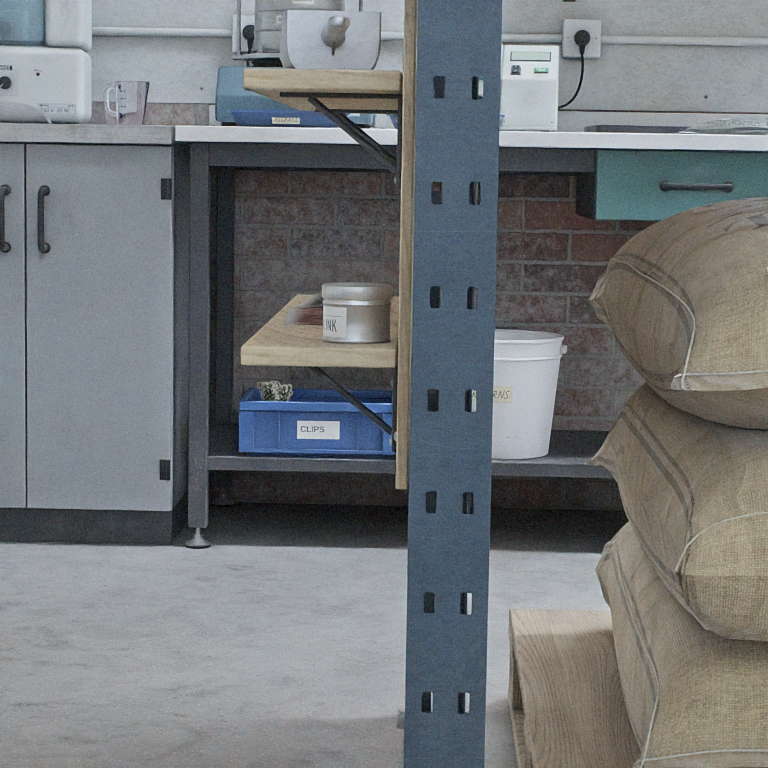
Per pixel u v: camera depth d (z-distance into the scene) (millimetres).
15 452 4132
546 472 4128
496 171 1847
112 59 4616
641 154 4023
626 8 4573
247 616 3544
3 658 3217
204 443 4135
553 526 4487
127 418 4118
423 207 1853
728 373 1912
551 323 4665
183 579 3849
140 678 3107
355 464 4136
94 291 4089
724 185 3979
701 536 1923
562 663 2683
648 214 4037
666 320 2103
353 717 2909
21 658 3219
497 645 3362
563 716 2424
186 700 2985
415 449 1879
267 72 1941
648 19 4575
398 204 4642
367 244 4655
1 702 2956
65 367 4109
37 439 4127
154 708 2938
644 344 2241
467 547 1889
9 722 2852
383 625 3493
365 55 2069
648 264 2317
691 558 1920
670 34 4577
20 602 3625
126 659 3224
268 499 4731
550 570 3996
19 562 3984
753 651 2041
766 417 1985
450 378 1871
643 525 2285
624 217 4039
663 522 2091
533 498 4714
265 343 2004
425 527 1888
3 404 4121
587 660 2702
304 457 4149
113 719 2877
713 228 2175
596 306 2776
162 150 4052
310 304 2549
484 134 1844
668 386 2132
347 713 2929
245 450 4139
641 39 4563
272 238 4659
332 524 4464
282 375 4695
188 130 4014
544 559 4107
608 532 4425
